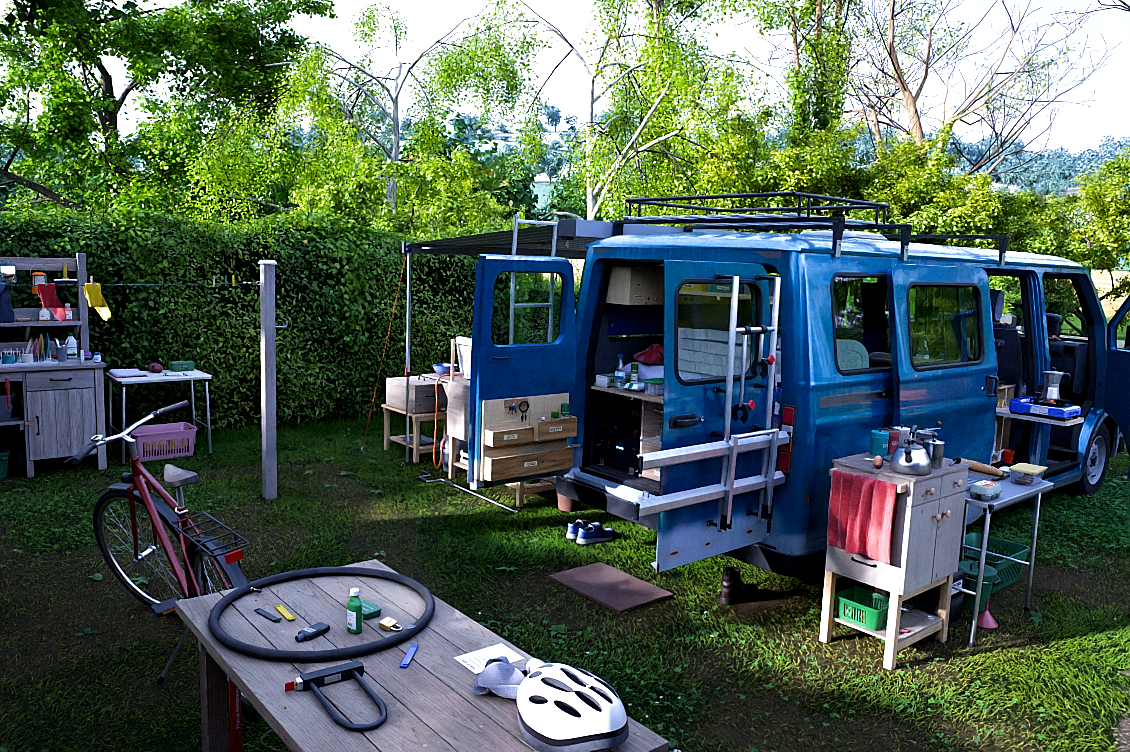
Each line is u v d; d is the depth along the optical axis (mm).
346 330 8862
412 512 5951
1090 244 16417
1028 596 4555
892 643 3826
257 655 2117
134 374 7017
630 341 5705
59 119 16250
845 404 4316
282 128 15672
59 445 6546
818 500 4245
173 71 17260
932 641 4158
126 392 7705
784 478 4142
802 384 4124
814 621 4351
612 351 5625
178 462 7073
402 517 5829
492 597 4515
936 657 3985
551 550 5262
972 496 4086
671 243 4760
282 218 8745
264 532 5410
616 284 5282
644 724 3322
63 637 3855
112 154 17642
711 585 4796
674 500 3650
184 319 7835
